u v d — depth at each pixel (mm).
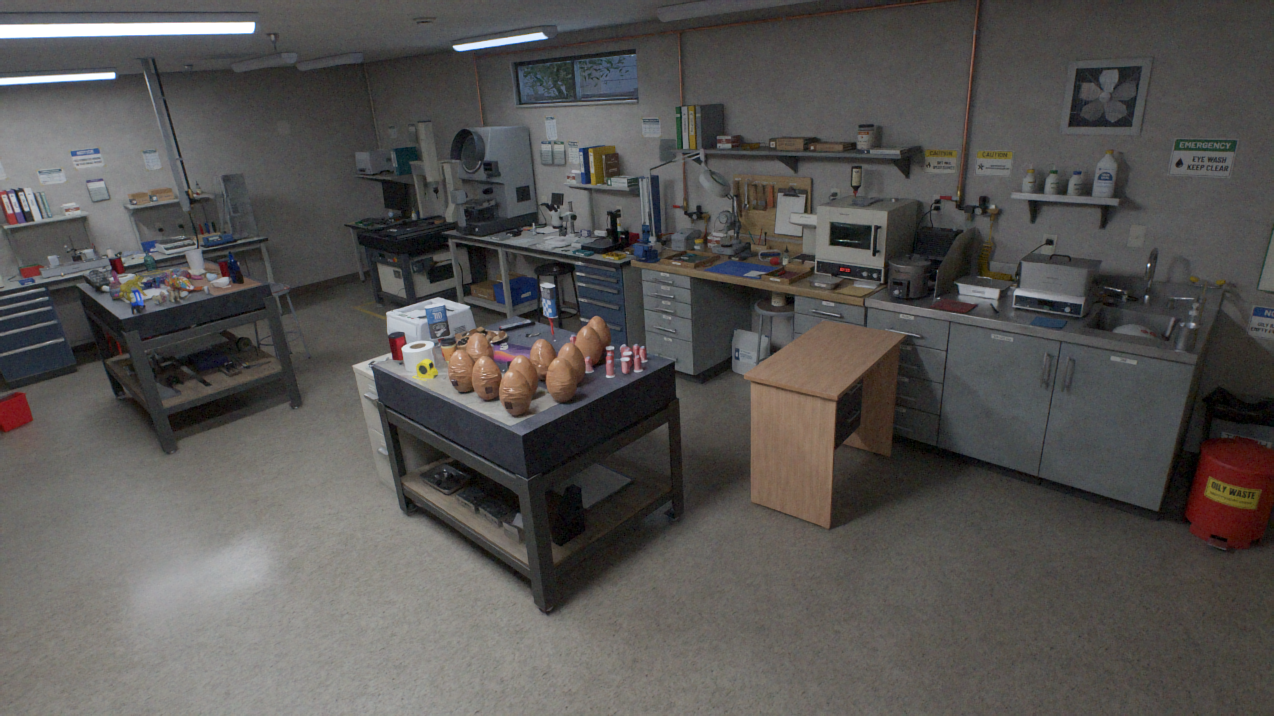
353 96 8263
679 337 5015
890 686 2534
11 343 5886
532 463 2755
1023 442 3543
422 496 3557
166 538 3717
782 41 4547
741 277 4451
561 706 2551
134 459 4601
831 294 4017
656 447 4305
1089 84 3499
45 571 3503
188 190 5405
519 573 3271
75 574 3466
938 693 2490
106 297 4825
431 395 3115
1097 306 3528
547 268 6067
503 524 3164
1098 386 3220
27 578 3456
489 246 6379
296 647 2910
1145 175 3434
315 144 8065
